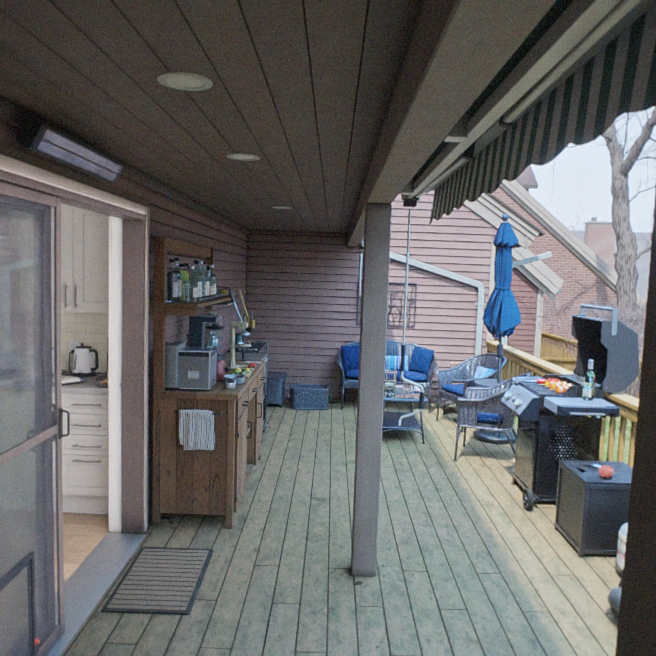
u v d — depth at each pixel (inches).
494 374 277.44
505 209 318.91
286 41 59.03
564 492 160.96
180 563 138.54
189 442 153.70
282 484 194.67
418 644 111.57
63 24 56.29
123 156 123.39
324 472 207.99
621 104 40.05
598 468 157.44
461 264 324.90
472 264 324.88
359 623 117.77
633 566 12.31
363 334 131.60
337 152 112.32
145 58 65.04
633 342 176.53
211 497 158.86
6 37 59.84
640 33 38.55
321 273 325.40
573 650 111.09
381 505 179.74
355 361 319.15
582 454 180.90
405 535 159.21
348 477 203.75
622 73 40.54
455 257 324.54
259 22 54.68
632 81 38.78
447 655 108.51
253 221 273.11
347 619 119.07
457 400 221.90
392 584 133.43
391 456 229.51
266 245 324.57
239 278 302.20
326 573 137.35
